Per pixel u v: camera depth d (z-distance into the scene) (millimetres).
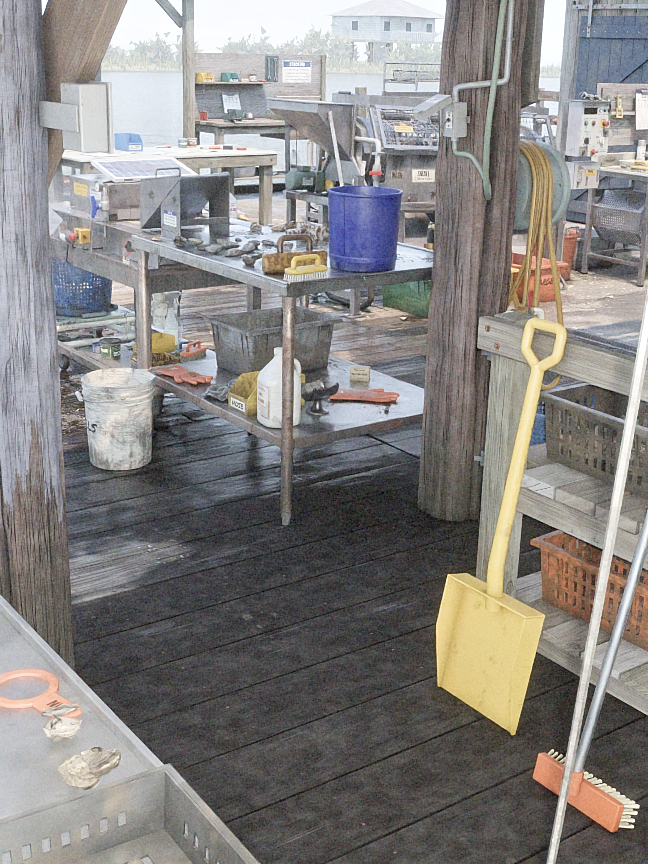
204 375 4964
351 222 4226
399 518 4437
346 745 2980
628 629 3185
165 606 3693
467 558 4098
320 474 4866
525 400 2942
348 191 4429
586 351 2825
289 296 4052
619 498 866
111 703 3141
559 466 3201
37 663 1749
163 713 3102
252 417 4487
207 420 5524
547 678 3323
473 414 4295
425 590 3848
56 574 3110
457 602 3209
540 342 2948
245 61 13484
